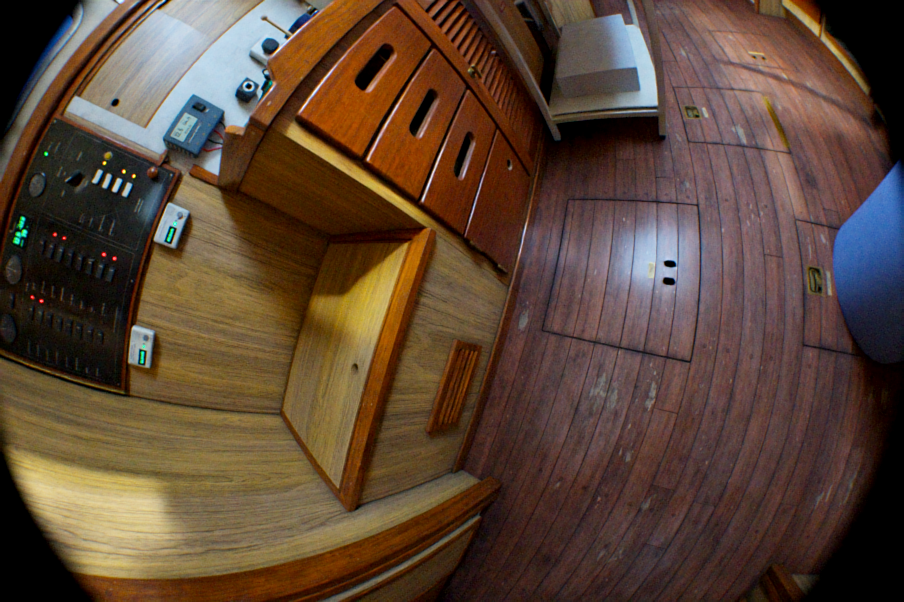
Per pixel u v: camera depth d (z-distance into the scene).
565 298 0.746
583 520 0.498
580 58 0.641
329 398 0.550
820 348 0.225
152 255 0.392
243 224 0.578
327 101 0.287
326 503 0.422
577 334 0.695
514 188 0.724
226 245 0.551
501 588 0.516
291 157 0.330
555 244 0.812
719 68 0.469
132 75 0.200
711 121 0.514
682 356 0.497
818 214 0.250
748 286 0.410
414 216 0.476
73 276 0.208
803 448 0.186
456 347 0.617
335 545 0.314
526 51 0.706
